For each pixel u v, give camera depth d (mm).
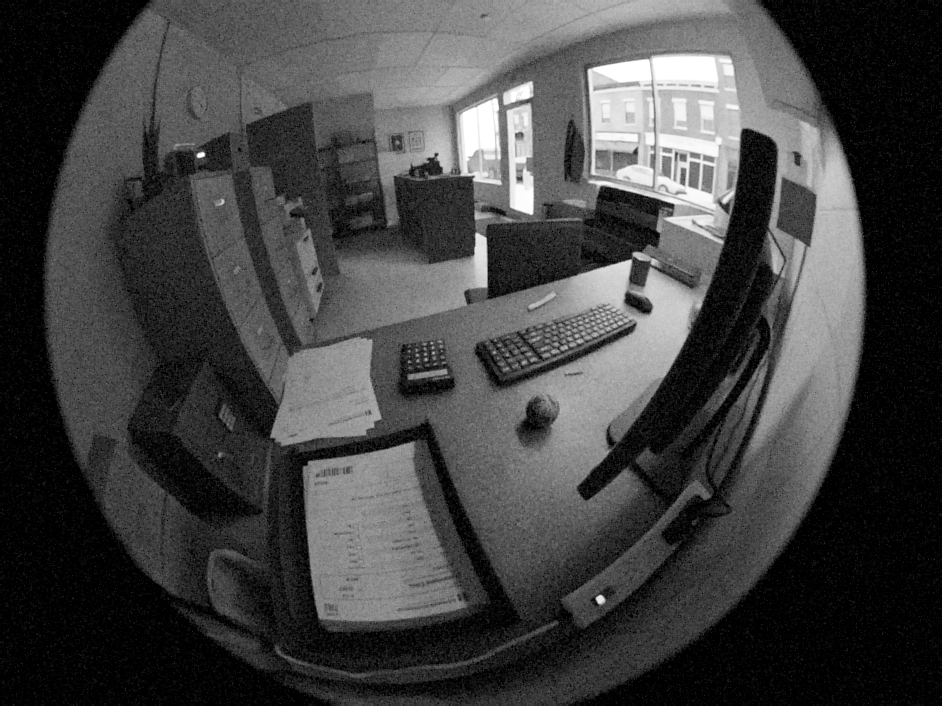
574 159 2755
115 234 354
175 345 687
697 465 232
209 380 713
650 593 110
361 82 3277
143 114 361
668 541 137
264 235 1197
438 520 263
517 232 870
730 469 256
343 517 256
